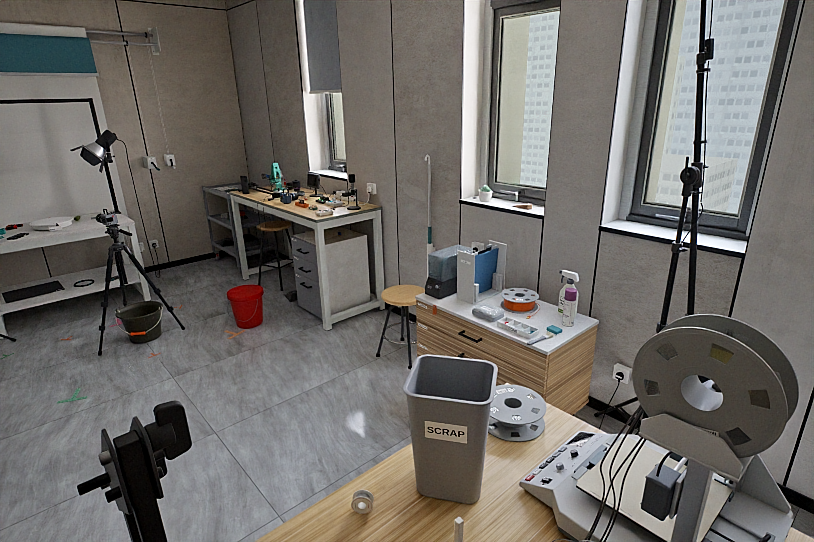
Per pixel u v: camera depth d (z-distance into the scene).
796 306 1.897
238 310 3.711
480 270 2.663
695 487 0.821
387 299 3.112
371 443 2.496
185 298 4.397
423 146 3.271
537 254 2.776
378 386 2.987
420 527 1.126
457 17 2.796
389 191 3.671
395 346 3.463
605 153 2.329
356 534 1.111
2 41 3.799
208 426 2.655
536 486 1.177
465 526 1.125
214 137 5.214
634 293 2.390
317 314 3.883
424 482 1.188
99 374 3.191
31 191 4.216
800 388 1.955
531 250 2.801
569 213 2.555
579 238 2.546
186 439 0.258
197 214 5.293
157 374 3.176
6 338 3.605
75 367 3.283
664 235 2.246
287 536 1.110
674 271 1.970
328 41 3.920
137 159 4.774
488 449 1.369
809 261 1.832
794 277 1.880
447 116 3.041
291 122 4.542
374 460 2.378
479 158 3.158
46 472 2.349
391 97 3.395
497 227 2.952
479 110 3.046
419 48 3.080
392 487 1.243
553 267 2.714
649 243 2.274
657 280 2.288
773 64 1.940
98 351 3.422
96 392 2.993
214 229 5.460
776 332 1.970
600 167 2.365
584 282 2.588
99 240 4.726
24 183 4.171
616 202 2.495
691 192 1.847
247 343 3.555
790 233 1.855
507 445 1.383
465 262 2.572
